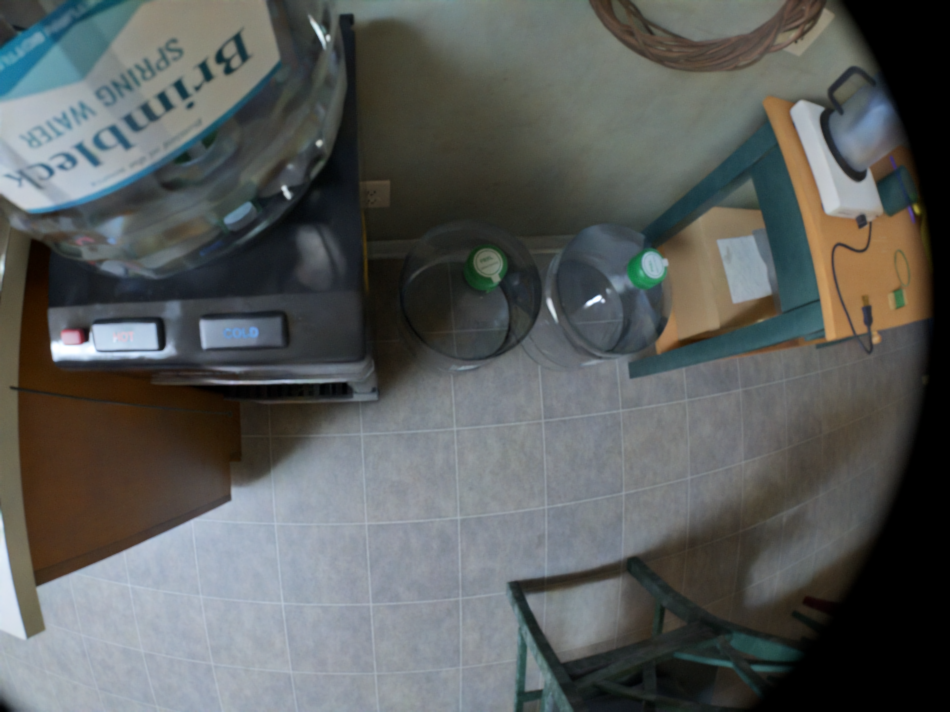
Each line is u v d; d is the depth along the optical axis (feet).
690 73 1.835
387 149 2.654
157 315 1.201
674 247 3.556
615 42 1.717
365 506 3.847
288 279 1.207
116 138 0.556
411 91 2.137
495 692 3.397
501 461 3.916
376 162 2.793
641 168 2.839
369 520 3.820
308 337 1.208
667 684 1.848
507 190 3.205
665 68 1.835
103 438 1.842
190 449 2.843
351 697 3.412
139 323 1.179
